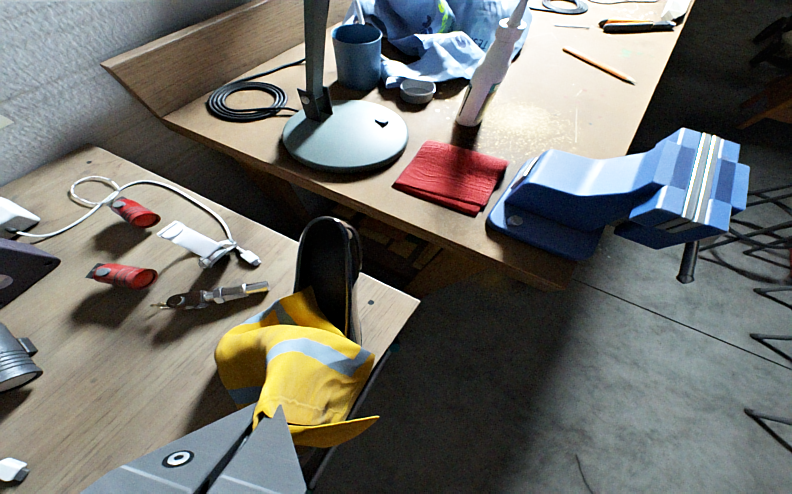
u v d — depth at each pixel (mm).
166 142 472
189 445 89
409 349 1056
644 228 271
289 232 1073
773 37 2432
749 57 2244
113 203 293
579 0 657
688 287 1223
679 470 901
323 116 392
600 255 1287
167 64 375
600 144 416
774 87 1739
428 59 449
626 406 986
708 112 1860
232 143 390
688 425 964
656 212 213
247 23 426
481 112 394
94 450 219
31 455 216
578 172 290
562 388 1008
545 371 1034
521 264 312
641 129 1748
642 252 1303
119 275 257
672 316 1155
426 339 1076
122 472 75
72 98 344
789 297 1216
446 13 484
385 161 367
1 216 288
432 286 810
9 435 221
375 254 1041
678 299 1193
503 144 409
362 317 277
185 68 396
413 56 519
